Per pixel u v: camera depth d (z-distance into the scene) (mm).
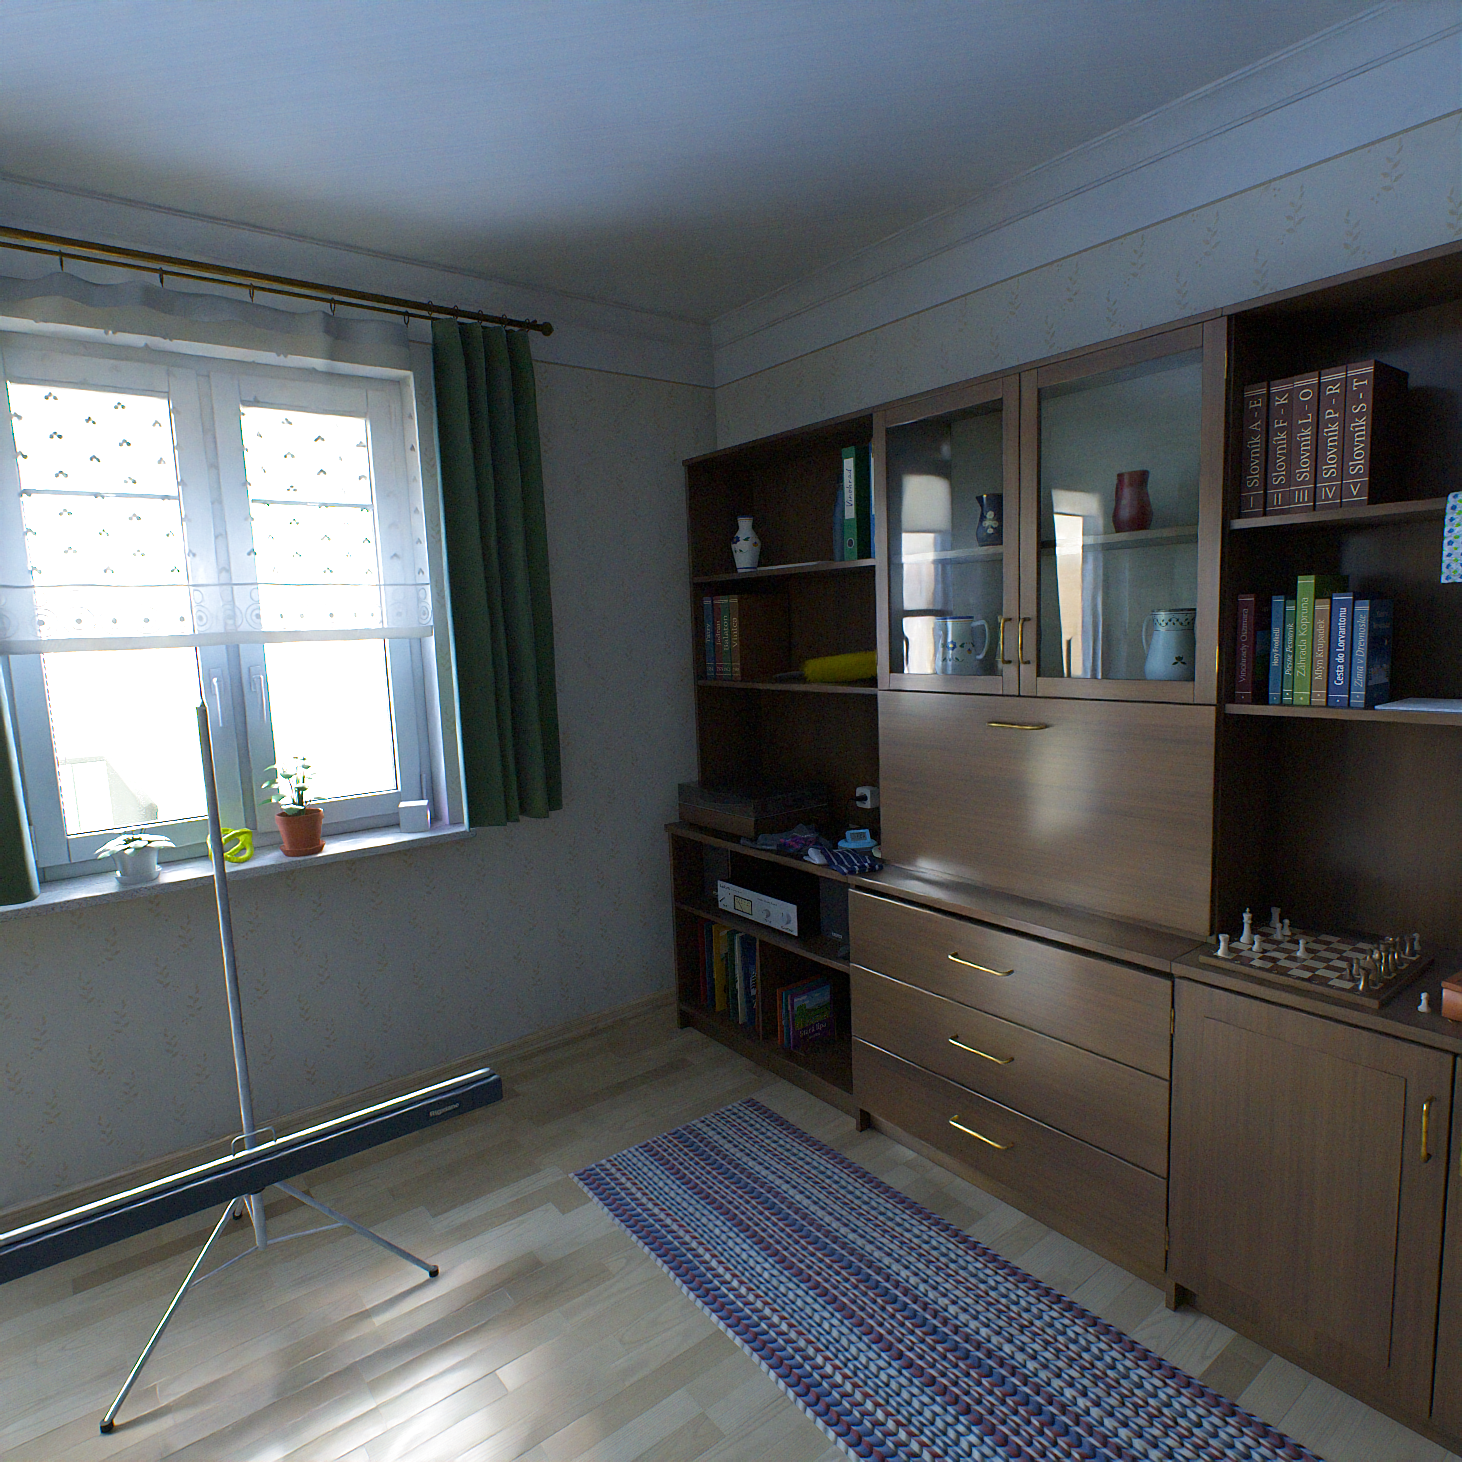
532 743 2859
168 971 2477
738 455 2985
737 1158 2487
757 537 3140
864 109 1968
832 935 2784
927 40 1738
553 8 1608
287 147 2029
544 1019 3201
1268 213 1924
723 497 3238
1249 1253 1729
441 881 2932
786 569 2797
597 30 1672
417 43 1689
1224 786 1847
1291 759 1995
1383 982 1623
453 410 2656
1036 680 2123
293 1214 2324
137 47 1667
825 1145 2532
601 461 3173
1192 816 1868
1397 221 1752
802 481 3110
